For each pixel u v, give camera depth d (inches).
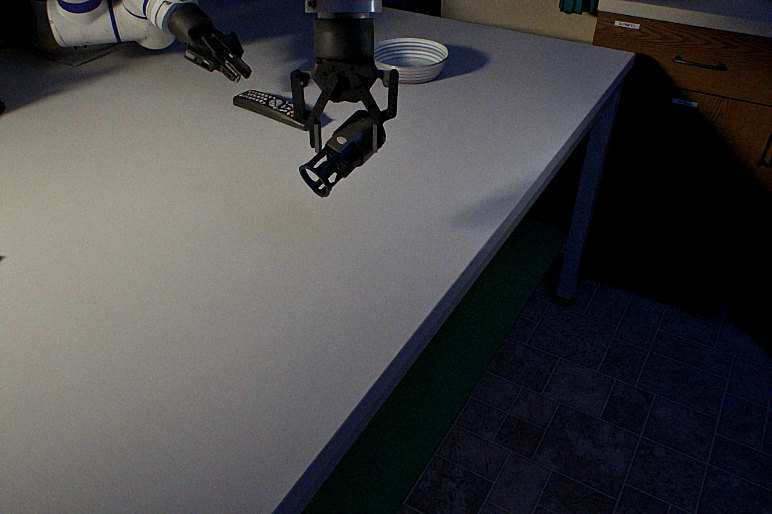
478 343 61.19
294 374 30.62
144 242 38.71
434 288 35.44
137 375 30.59
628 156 70.25
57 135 49.18
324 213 41.09
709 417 66.13
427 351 60.38
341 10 30.64
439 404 55.55
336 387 30.00
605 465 61.73
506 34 66.18
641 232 74.14
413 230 39.66
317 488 29.15
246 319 33.54
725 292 72.79
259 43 64.23
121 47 63.03
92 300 34.69
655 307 78.93
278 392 29.77
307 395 29.63
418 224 40.15
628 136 69.11
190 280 35.97
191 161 46.18
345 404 29.23
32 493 25.83
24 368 30.95
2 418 28.68
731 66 60.77
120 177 44.48
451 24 68.54
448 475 60.85
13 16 161.64
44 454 27.23
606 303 79.48
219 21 69.22
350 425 29.13
